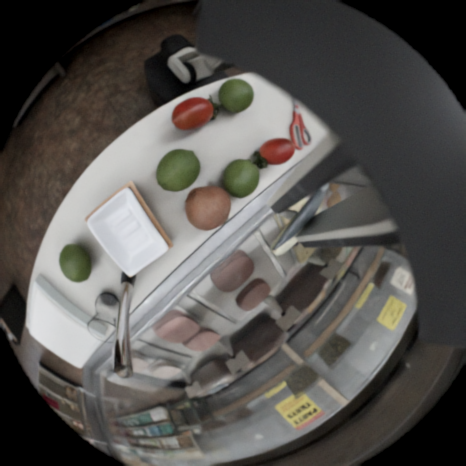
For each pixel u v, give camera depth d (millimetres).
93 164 157
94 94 369
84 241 184
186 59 415
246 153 286
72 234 167
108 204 160
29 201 314
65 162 458
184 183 204
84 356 181
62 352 134
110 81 385
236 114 245
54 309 132
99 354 237
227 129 250
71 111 319
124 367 89
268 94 253
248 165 241
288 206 64
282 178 349
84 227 179
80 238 178
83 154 525
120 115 563
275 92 258
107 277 224
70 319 159
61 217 145
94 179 167
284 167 341
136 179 208
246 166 239
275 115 282
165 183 194
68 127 366
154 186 227
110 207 168
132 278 234
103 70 288
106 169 174
